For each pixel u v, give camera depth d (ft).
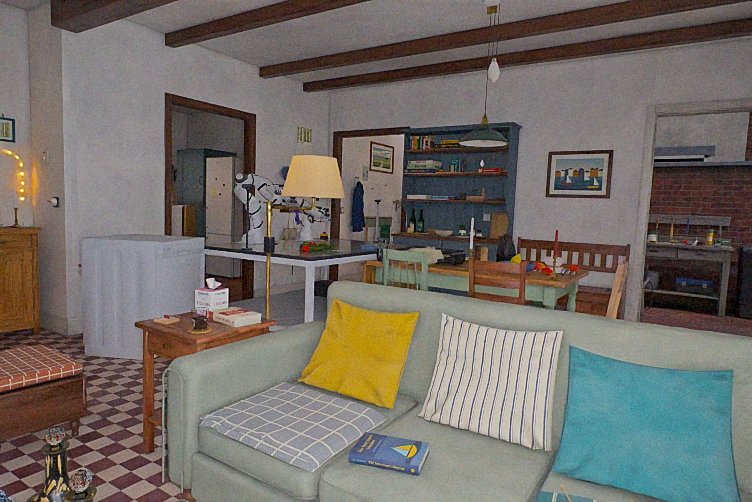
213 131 27.358
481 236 17.109
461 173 17.647
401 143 27.500
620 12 11.592
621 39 13.772
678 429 4.502
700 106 14.277
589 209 16.139
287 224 20.266
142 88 14.562
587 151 16.005
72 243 13.266
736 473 4.683
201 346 6.529
